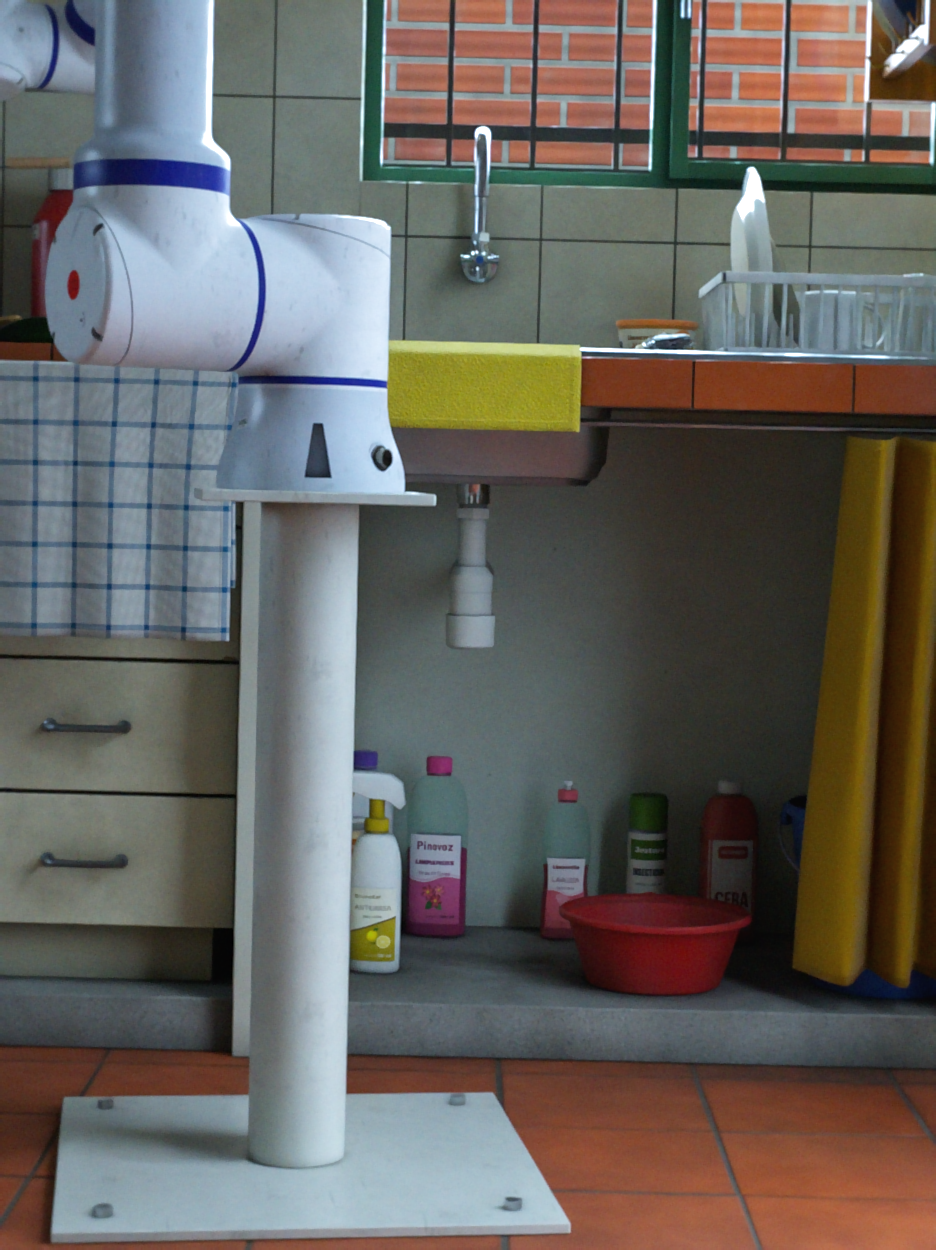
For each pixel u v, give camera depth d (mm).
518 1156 2662
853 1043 3150
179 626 3017
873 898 3198
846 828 3106
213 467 3002
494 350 3059
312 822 2575
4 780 3180
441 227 3635
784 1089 3034
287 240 2507
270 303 2476
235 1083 2994
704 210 3633
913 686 3073
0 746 3177
